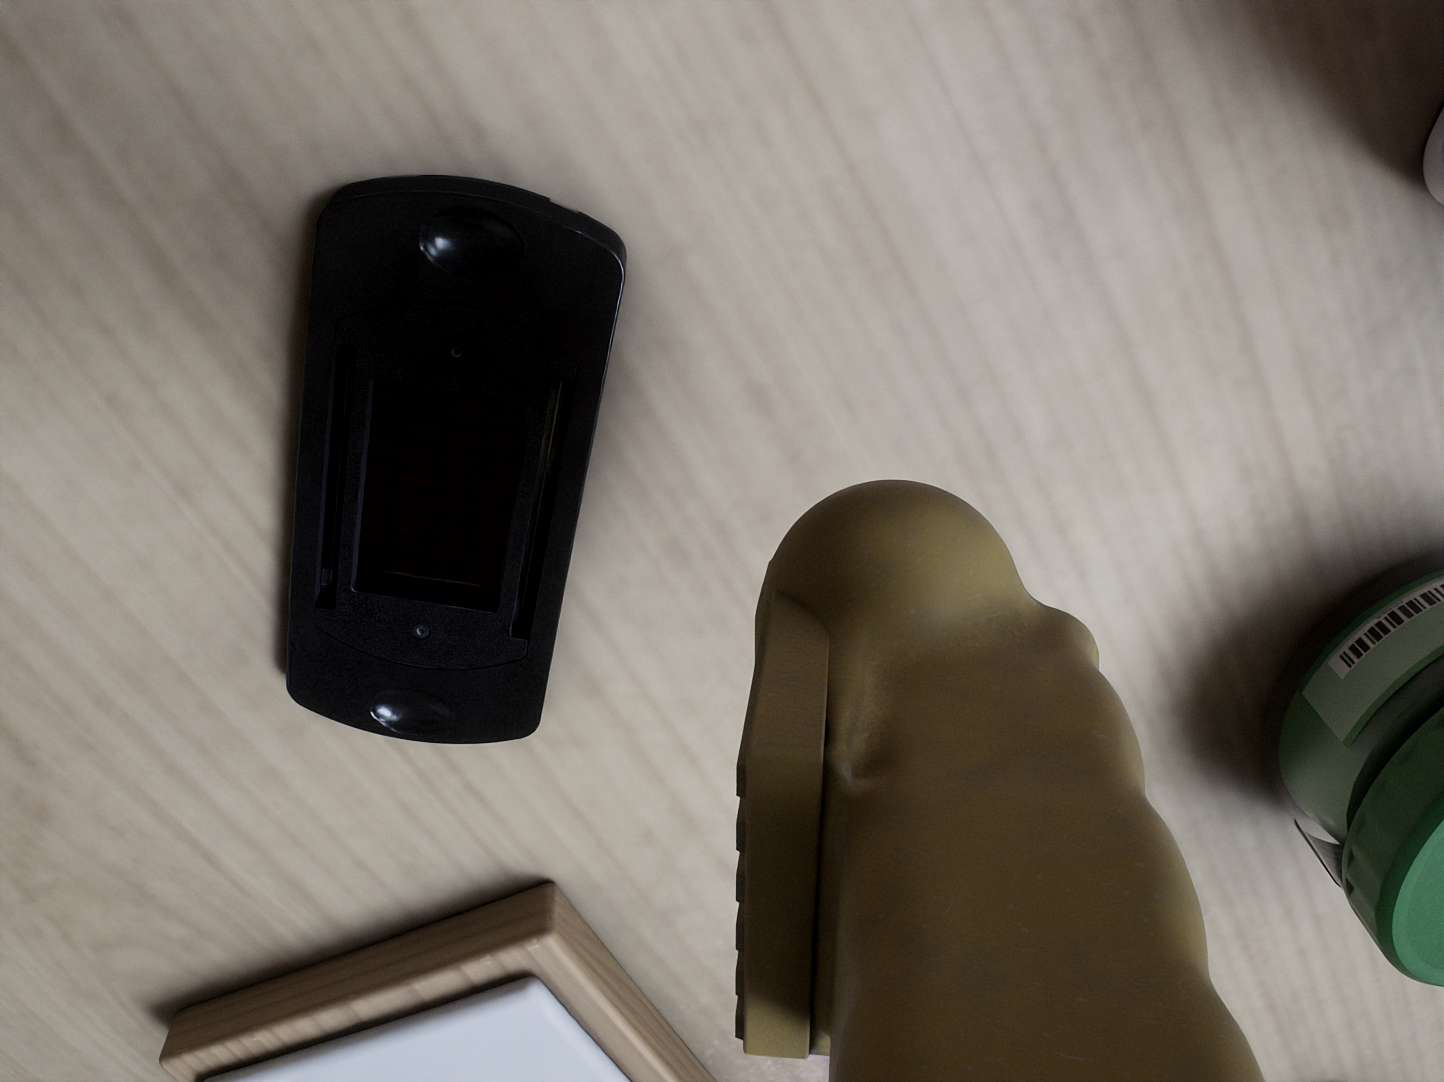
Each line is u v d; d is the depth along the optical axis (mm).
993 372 181
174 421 175
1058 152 165
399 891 225
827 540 104
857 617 99
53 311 165
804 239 169
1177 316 178
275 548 187
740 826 85
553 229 158
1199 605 205
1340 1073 284
